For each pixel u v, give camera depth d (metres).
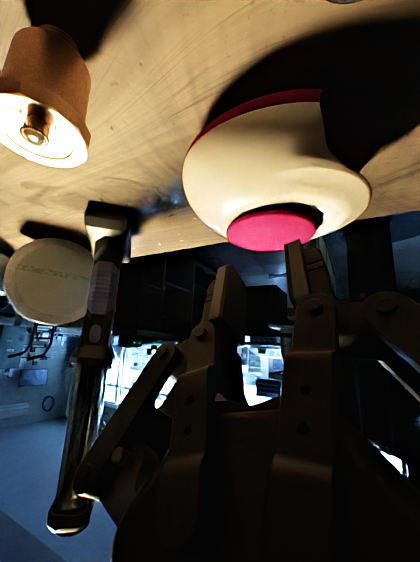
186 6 0.121
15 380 6.808
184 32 0.131
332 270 2.710
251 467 0.064
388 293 0.074
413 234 1.620
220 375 0.092
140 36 0.134
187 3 0.120
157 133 0.195
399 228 1.557
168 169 0.235
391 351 0.075
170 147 0.208
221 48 0.137
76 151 0.135
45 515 3.432
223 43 0.135
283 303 3.434
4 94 0.106
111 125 0.191
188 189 0.184
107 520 3.410
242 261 3.064
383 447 1.383
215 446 0.072
